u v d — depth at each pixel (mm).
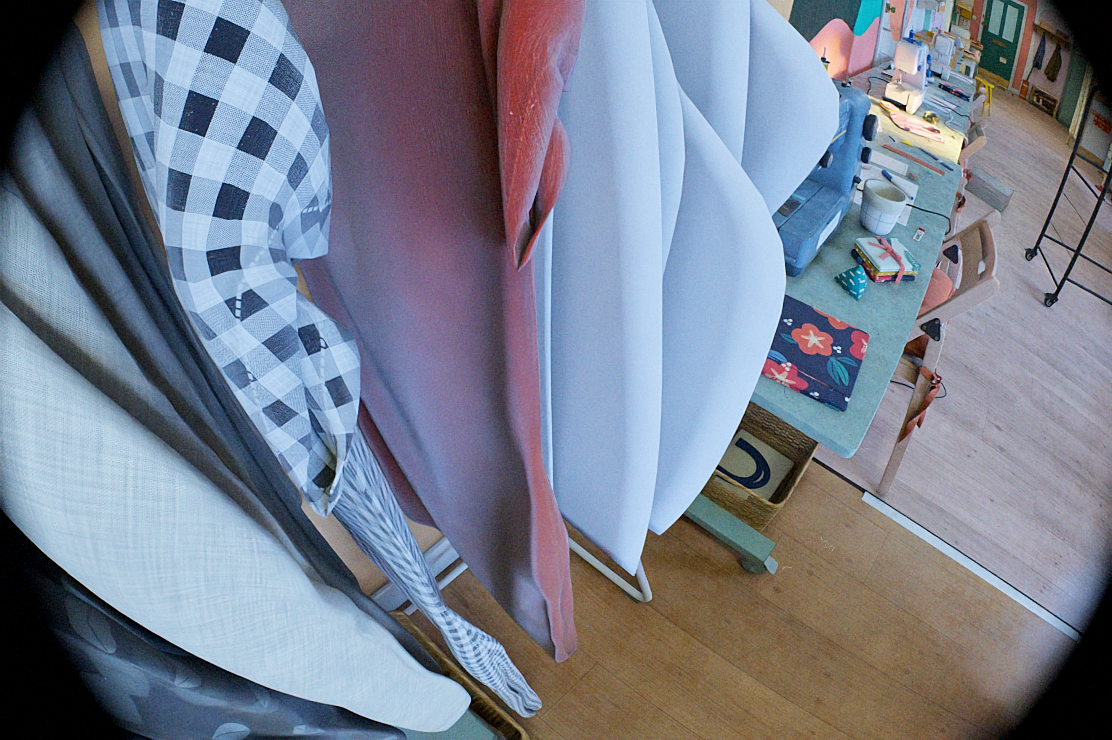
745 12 218
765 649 1051
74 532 73
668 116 249
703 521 1187
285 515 337
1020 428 1443
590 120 245
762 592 1162
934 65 2407
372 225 274
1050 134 4962
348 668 204
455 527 669
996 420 1482
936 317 959
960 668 898
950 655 935
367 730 271
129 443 80
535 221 200
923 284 853
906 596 1091
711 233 283
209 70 62
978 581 1072
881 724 847
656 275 272
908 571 1144
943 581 1099
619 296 302
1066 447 1347
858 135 832
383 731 303
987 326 1849
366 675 224
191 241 73
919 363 1089
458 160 203
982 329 1835
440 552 1169
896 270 831
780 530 1284
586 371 370
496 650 412
